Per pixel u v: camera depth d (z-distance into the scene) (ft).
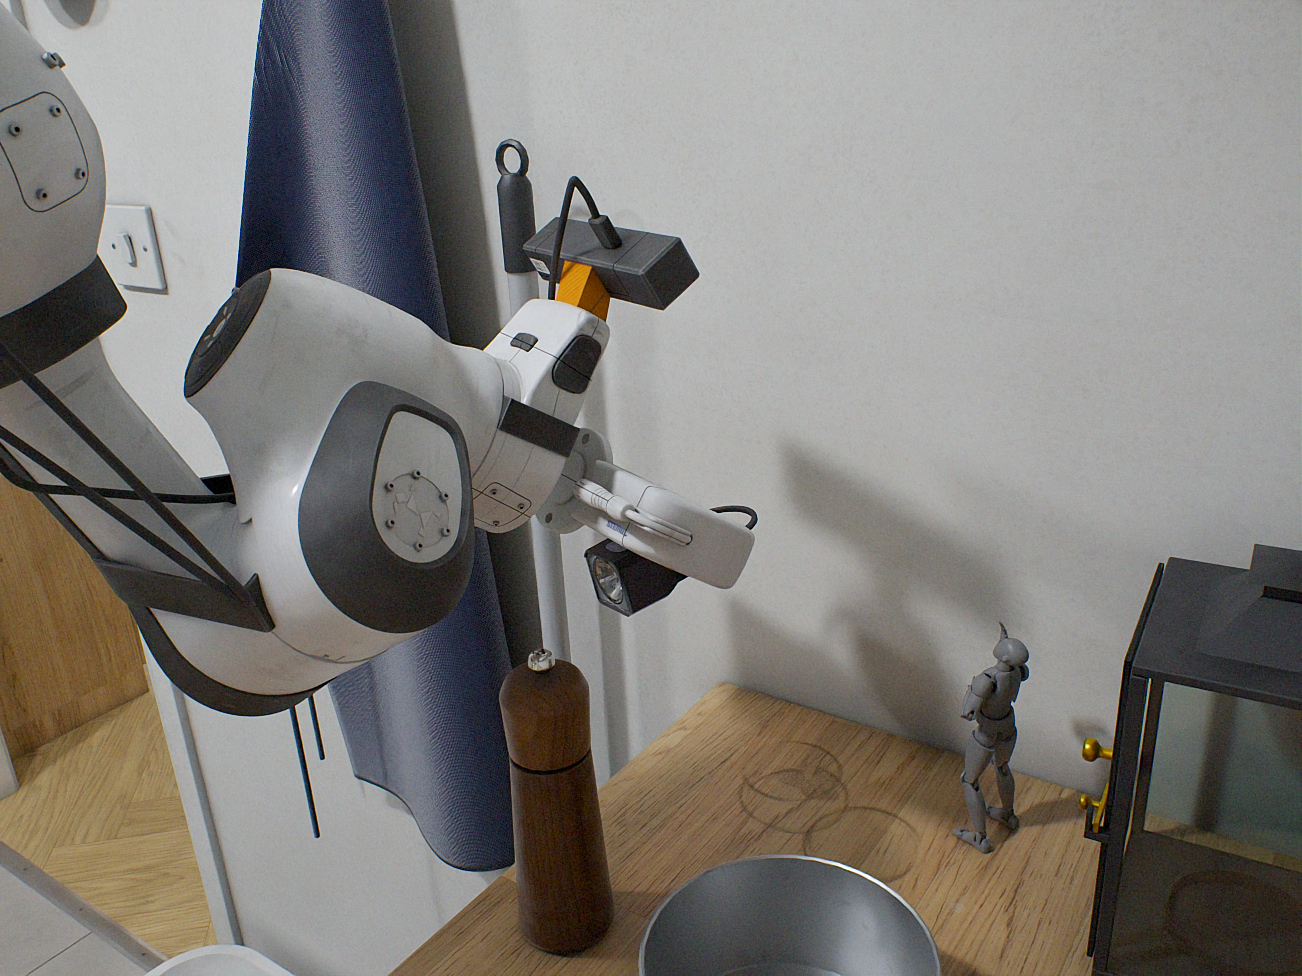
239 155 3.321
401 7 2.767
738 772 2.505
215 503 1.795
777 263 2.397
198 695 1.720
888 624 2.539
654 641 2.989
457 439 1.638
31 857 6.901
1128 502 2.129
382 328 1.666
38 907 6.471
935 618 2.462
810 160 2.274
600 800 2.434
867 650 2.597
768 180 2.344
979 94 2.039
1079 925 2.017
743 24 2.260
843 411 2.424
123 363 4.106
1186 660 1.655
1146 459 2.083
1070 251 2.038
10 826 7.204
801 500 2.564
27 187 1.349
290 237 3.016
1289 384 1.901
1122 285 2.005
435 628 3.051
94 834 7.089
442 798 3.267
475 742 3.169
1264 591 1.669
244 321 1.545
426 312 2.773
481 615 3.064
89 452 1.637
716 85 2.340
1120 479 2.124
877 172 2.201
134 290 3.899
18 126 1.317
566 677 1.886
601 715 3.212
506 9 2.585
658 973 1.782
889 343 2.308
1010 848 2.222
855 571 2.543
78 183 1.424
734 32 2.277
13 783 7.529
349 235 2.767
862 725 2.655
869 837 2.275
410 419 1.591
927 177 2.146
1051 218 2.038
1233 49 1.786
